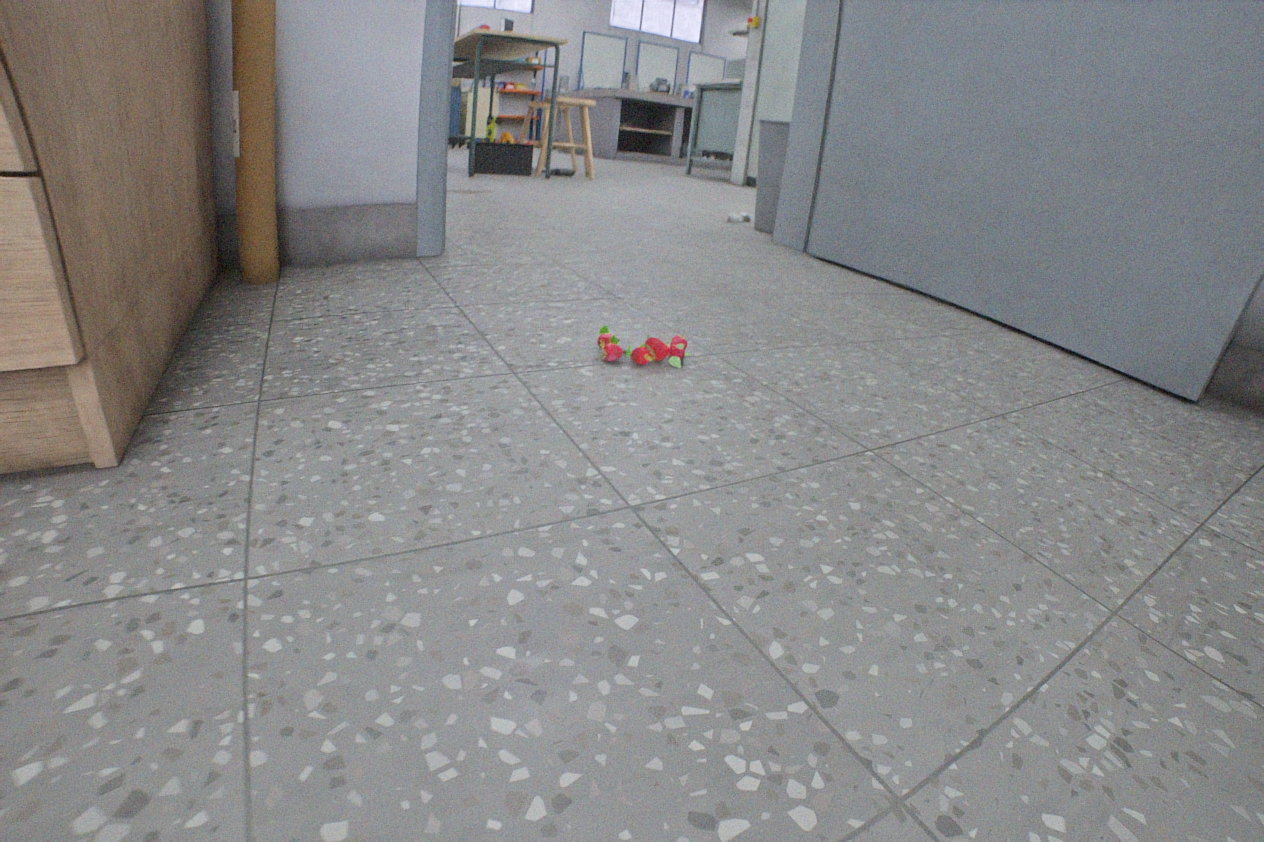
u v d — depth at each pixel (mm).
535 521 389
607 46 7264
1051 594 351
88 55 349
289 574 311
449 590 321
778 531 404
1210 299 756
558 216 1730
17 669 218
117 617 255
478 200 1971
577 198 2262
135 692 220
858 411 611
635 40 9772
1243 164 699
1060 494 482
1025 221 1016
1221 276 739
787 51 3870
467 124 6968
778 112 4070
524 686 268
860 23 1247
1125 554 398
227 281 855
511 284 943
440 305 807
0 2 260
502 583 332
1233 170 709
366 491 396
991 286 1108
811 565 372
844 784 228
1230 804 217
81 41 339
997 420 631
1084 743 242
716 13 10185
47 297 297
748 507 428
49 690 212
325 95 886
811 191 1537
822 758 241
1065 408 699
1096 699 267
